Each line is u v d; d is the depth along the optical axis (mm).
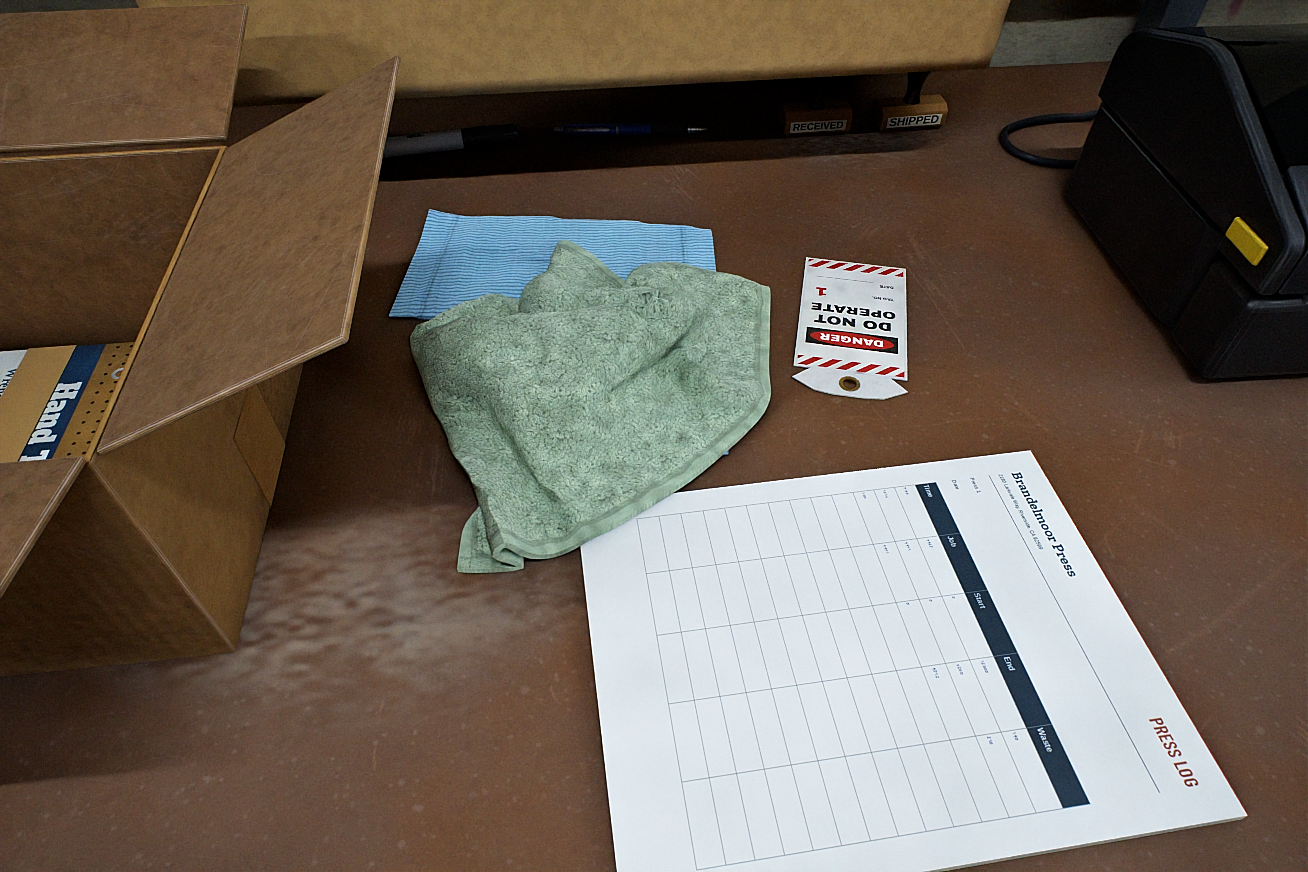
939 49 633
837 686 413
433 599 451
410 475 508
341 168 384
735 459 518
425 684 419
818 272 641
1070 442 529
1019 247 667
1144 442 529
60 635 399
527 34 588
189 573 387
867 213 697
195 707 411
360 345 586
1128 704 408
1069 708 406
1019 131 789
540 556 462
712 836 367
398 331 596
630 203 706
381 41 580
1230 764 394
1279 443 529
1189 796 379
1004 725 400
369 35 576
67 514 337
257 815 377
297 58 583
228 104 482
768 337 587
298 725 405
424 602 450
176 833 372
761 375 560
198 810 378
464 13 573
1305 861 366
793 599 446
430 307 607
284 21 563
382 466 513
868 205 705
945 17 615
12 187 474
